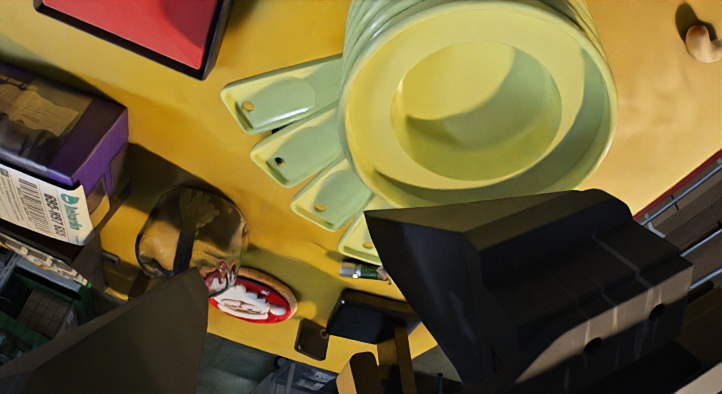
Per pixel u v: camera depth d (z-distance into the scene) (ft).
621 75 0.672
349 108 0.400
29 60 0.757
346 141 0.396
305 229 1.072
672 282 0.178
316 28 0.679
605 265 0.192
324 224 0.653
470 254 0.212
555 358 0.175
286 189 0.971
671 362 0.214
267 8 0.658
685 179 1.654
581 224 0.208
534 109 0.432
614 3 0.585
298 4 0.649
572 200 0.215
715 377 0.191
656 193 0.859
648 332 0.188
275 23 0.677
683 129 0.731
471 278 0.224
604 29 0.618
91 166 0.741
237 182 0.971
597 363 0.185
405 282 0.365
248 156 0.907
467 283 0.233
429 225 0.261
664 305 0.184
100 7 0.619
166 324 0.332
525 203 0.233
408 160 0.440
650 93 0.688
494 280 0.206
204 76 0.703
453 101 0.437
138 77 0.776
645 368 0.215
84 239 0.818
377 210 0.420
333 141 0.582
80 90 0.797
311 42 0.698
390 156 0.438
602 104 0.364
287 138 0.586
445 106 0.442
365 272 1.119
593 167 0.386
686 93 0.675
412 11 0.313
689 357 0.199
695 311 0.223
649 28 0.603
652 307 0.181
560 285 0.189
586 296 0.179
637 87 0.684
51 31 0.704
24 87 0.734
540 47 0.333
